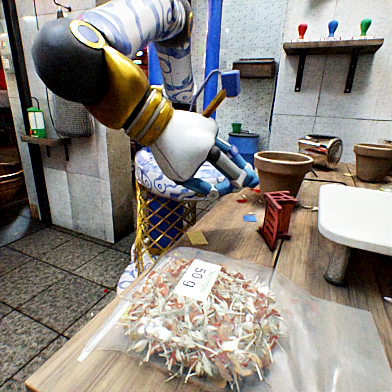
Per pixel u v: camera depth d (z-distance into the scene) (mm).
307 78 1001
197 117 288
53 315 1150
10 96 1743
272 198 379
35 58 229
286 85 1038
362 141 986
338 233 266
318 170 845
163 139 277
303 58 982
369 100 941
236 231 414
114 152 1589
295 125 1067
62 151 1688
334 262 295
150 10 340
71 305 1210
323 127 1027
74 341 215
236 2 3030
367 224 286
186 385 186
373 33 883
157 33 372
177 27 435
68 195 1791
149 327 205
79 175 1687
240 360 184
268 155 563
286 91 1044
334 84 970
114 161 1603
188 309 215
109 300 1251
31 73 1602
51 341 1030
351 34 908
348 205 340
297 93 1030
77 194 1749
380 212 322
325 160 813
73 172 1702
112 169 1599
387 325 247
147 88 264
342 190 401
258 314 215
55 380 185
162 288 229
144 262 1121
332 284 298
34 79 1606
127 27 287
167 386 185
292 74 1018
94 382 185
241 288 240
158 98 270
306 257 353
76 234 1833
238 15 3060
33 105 1676
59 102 1421
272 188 501
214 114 980
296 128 1068
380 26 871
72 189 1755
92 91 249
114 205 1673
